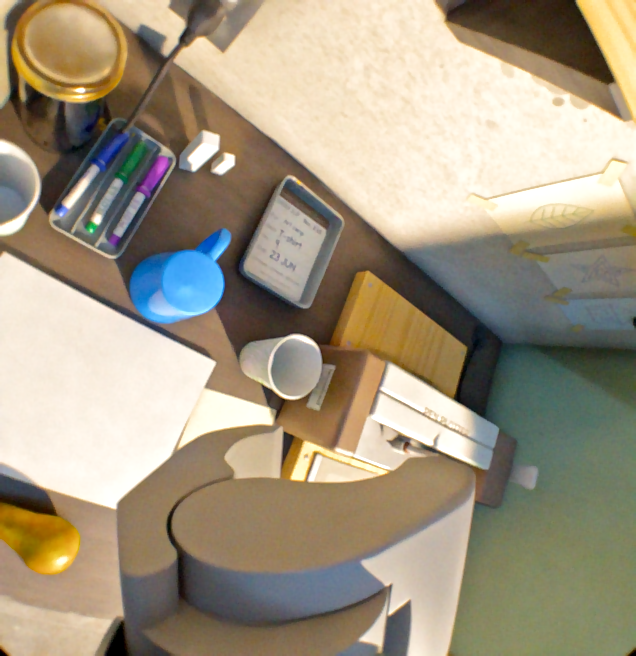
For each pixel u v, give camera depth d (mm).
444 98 415
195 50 473
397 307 711
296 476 579
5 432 385
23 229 404
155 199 491
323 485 111
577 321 749
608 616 577
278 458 186
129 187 463
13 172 355
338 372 531
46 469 407
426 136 477
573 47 186
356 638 72
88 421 436
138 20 451
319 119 517
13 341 392
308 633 72
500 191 515
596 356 818
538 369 907
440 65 380
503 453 715
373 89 440
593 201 460
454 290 835
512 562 751
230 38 382
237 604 73
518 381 931
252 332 571
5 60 315
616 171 404
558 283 656
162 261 406
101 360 446
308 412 540
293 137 571
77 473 426
